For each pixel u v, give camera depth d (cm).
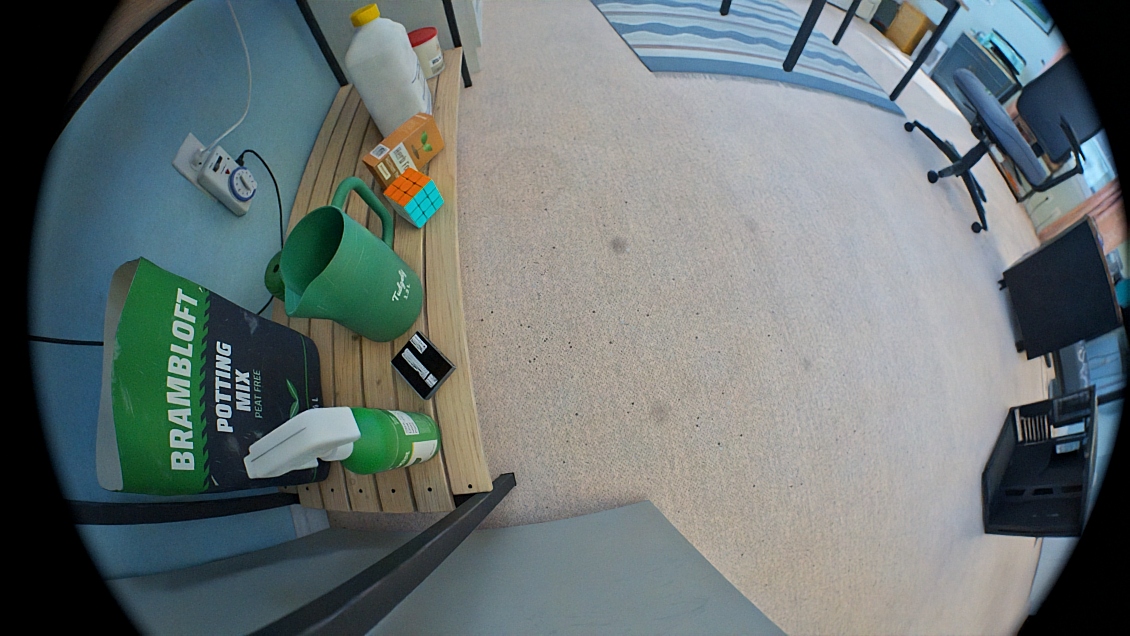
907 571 31.8
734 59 85.7
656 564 22.4
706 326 53.1
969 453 40.0
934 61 127.0
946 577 26.9
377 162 38.6
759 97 78.1
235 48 23.4
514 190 62.2
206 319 17.2
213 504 16.0
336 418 16.4
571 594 19.8
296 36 40.2
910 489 39.9
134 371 7.8
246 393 20.6
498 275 55.8
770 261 57.8
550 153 65.8
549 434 47.1
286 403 26.5
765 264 57.5
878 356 50.9
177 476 9.3
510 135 68.0
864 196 66.3
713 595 15.1
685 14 99.9
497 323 52.9
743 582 37.4
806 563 37.4
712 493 43.6
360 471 20.4
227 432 16.5
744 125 72.0
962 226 67.8
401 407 34.6
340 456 17.9
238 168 29.7
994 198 82.2
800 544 39.1
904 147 79.5
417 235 42.6
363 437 20.6
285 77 40.9
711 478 44.5
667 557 23.2
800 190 64.9
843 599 32.7
